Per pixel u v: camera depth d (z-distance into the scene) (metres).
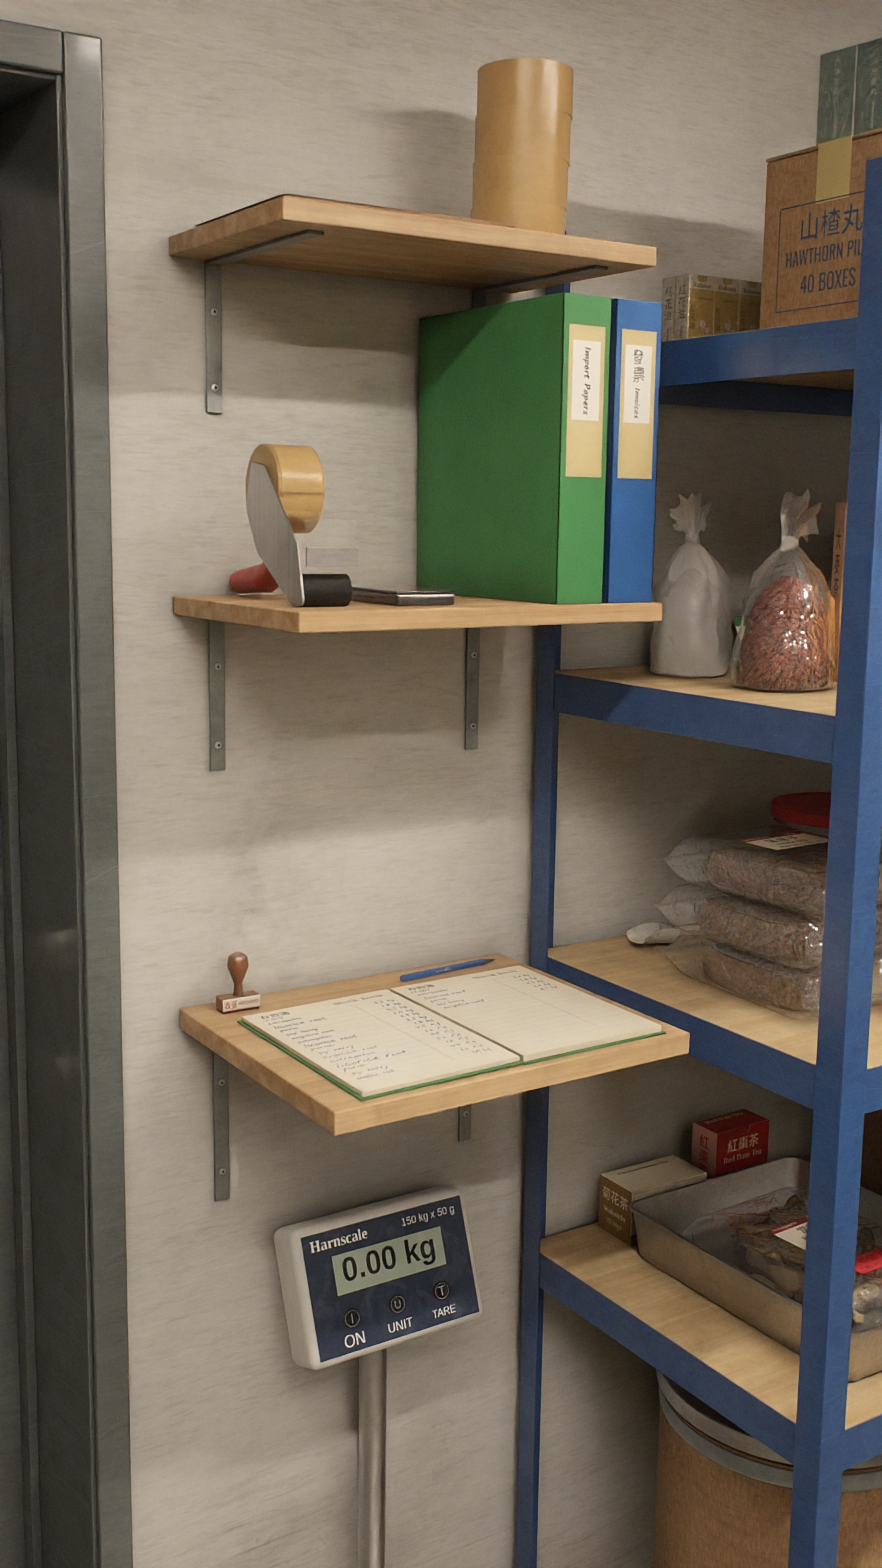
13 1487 1.955
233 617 1.545
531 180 1.642
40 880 1.754
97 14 1.536
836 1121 1.566
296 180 1.677
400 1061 1.558
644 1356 1.861
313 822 1.804
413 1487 2.030
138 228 1.590
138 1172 1.745
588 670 1.941
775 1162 2.157
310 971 1.830
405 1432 2.010
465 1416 2.061
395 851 1.871
